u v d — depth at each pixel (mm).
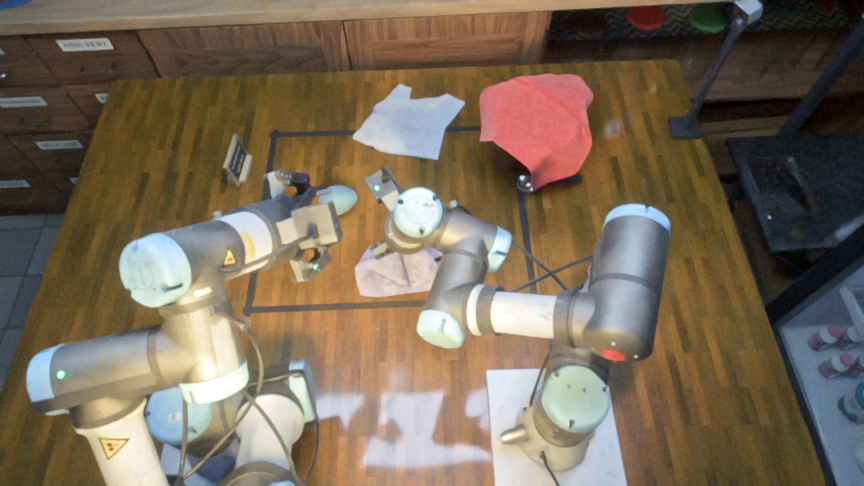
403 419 974
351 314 1076
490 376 1000
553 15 1911
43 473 946
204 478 927
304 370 824
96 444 537
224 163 1179
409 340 1047
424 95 1360
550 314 640
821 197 1550
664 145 1263
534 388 892
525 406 950
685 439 946
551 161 1089
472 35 1444
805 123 2135
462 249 742
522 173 1234
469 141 1284
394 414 979
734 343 1028
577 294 639
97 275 1134
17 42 1434
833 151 1629
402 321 1066
